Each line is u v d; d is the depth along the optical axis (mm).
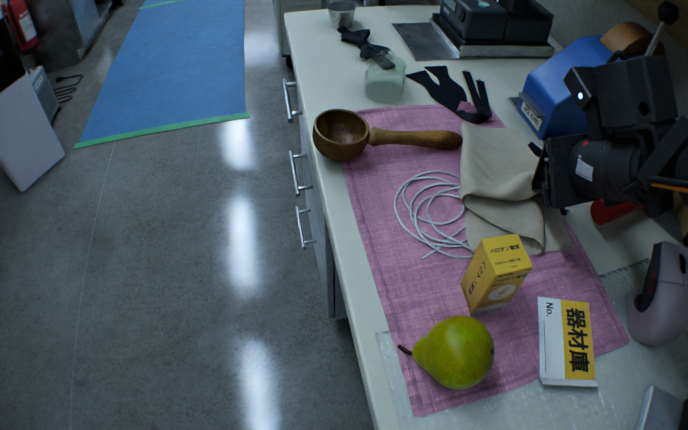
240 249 1437
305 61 758
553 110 573
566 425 342
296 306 1300
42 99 1804
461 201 503
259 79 2143
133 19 2801
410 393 373
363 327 421
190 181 1648
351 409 1086
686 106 553
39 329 1170
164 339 1199
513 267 365
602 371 377
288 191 1619
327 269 953
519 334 411
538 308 430
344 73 731
